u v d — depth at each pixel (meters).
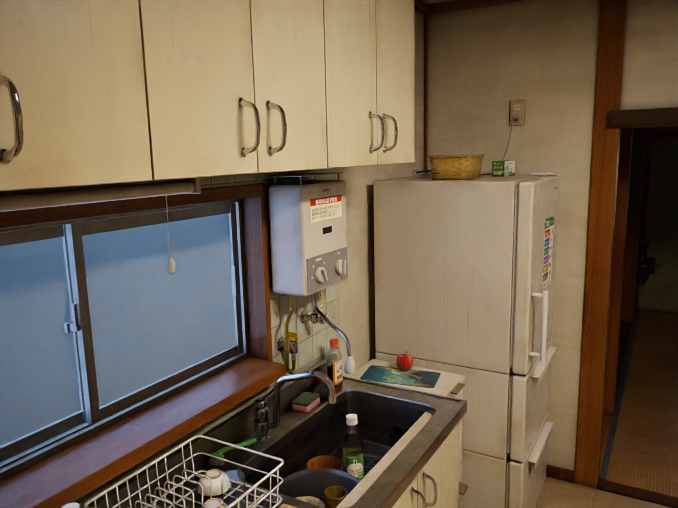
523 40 2.934
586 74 2.816
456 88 3.144
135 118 1.031
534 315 2.489
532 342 2.492
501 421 2.519
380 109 1.880
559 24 2.839
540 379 2.515
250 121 1.311
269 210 2.012
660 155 6.129
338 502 1.819
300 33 1.458
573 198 2.938
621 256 3.758
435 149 3.260
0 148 0.828
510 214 2.353
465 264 2.484
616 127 2.774
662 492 3.061
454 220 2.476
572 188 2.933
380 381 2.472
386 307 2.712
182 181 1.464
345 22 1.648
